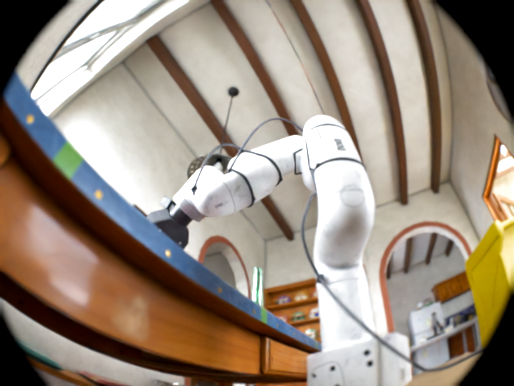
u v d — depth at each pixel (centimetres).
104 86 173.8
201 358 32.6
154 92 231.7
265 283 369.0
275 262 384.9
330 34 183.5
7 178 14.2
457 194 284.6
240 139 278.6
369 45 185.5
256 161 49.4
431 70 177.6
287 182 325.3
